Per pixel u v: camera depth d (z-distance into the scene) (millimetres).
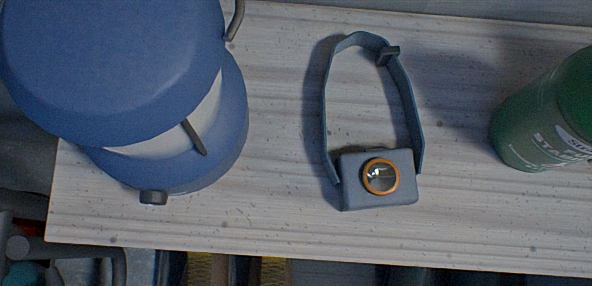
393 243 378
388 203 358
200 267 955
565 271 380
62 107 213
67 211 373
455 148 392
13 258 539
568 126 298
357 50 403
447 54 405
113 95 213
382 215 381
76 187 376
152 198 333
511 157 375
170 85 217
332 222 379
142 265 1086
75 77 212
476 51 407
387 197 357
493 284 986
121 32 213
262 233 376
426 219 382
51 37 213
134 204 375
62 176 377
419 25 408
